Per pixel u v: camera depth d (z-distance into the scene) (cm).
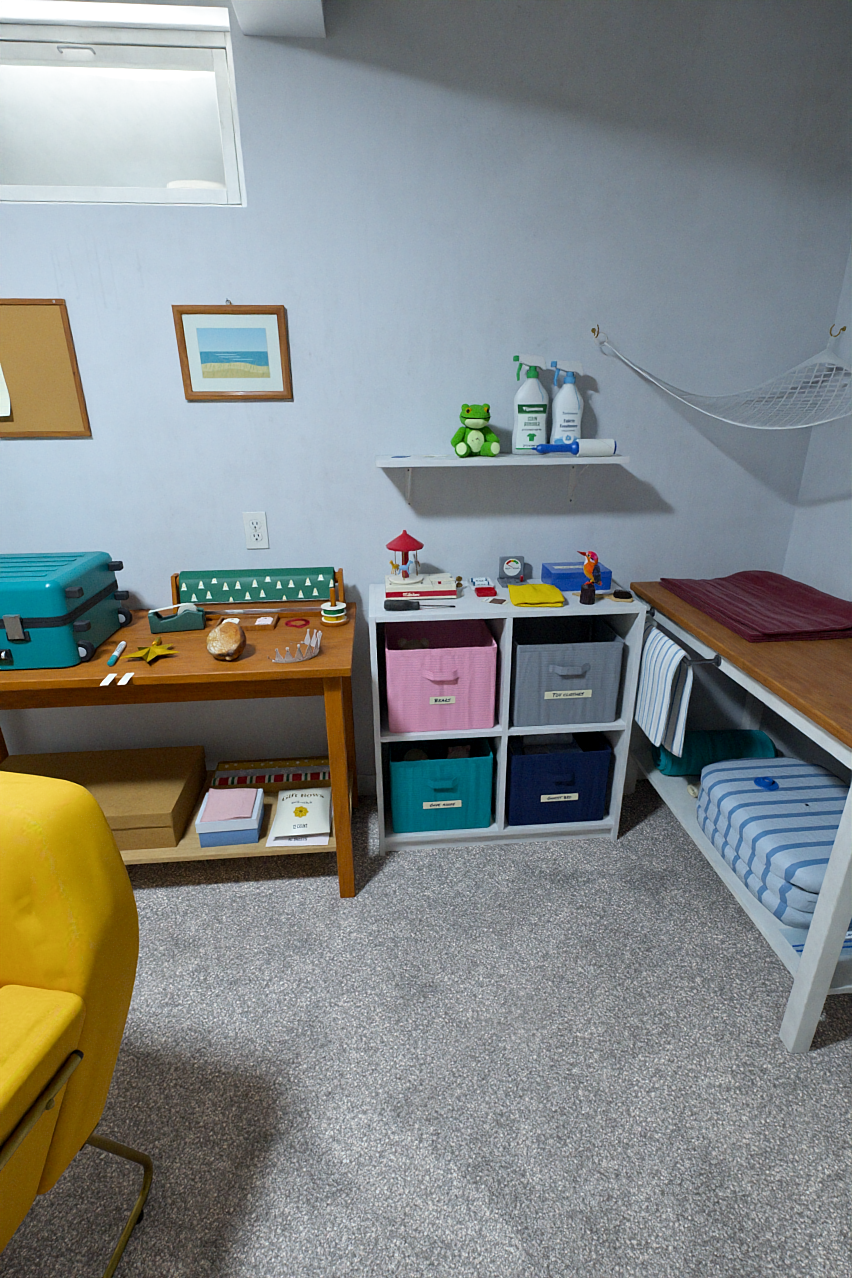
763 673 136.2
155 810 173.9
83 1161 118.6
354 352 175.3
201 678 148.8
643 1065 134.9
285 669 150.2
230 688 154.9
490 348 177.9
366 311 171.7
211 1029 143.5
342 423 181.9
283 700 213.0
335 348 174.5
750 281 177.4
